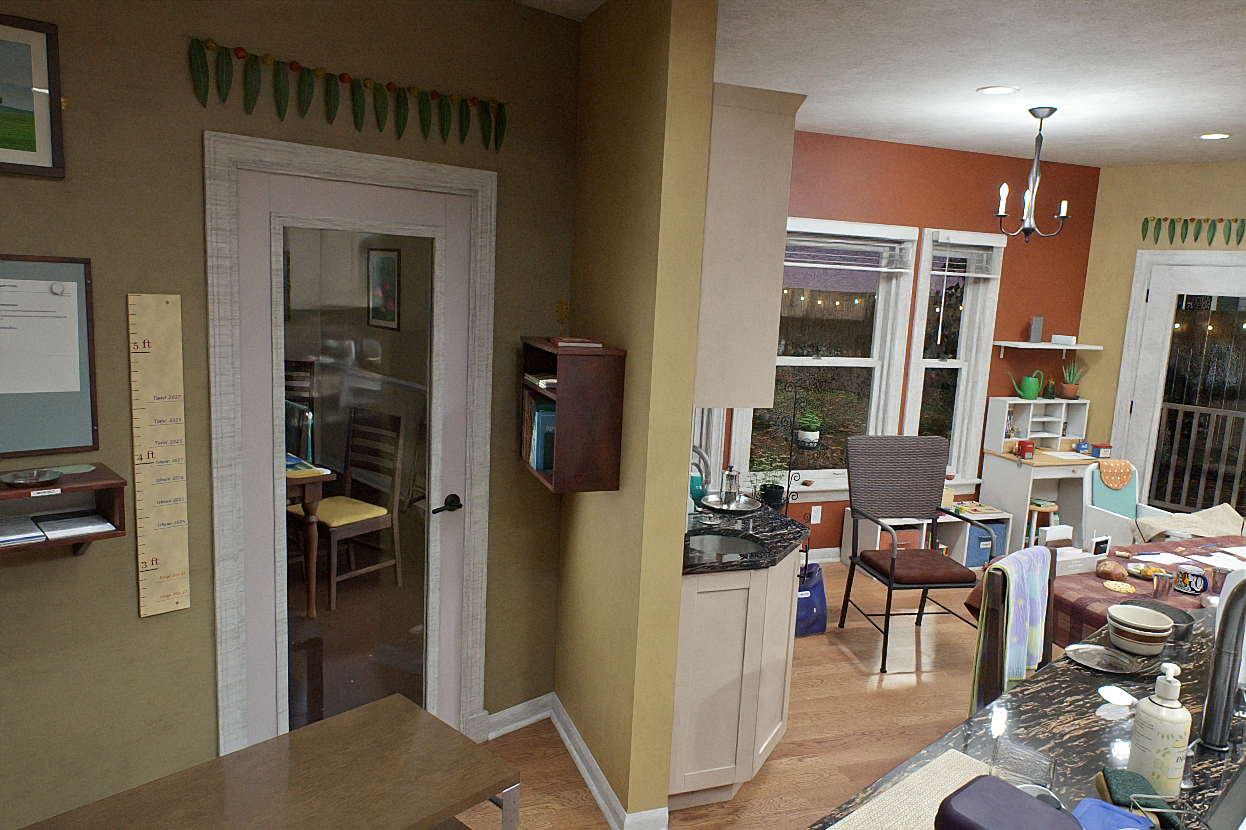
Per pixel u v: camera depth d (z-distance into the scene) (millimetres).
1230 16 2757
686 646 2795
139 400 2351
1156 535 4145
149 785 2230
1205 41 3031
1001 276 5883
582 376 2732
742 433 5370
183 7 2294
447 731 2562
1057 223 5975
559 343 2774
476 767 2385
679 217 2522
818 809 3021
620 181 2806
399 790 2263
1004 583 2520
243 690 2685
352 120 2652
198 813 2128
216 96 2381
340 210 2681
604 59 2942
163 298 2354
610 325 2907
